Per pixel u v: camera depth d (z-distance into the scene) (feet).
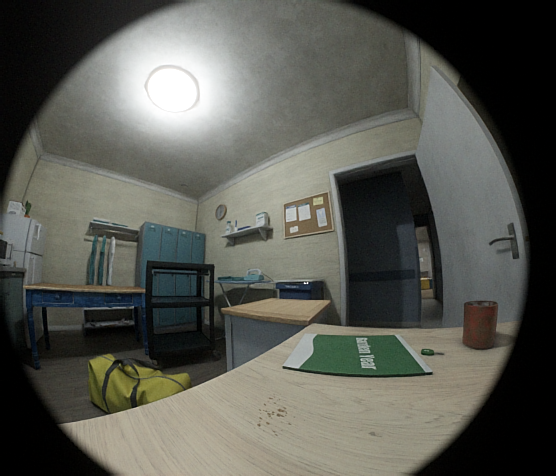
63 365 2.451
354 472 0.210
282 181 7.145
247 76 3.414
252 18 1.732
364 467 0.217
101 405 1.764
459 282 2.356
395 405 0.433
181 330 8.012
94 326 5.233
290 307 2.986
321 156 6.016
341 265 5.203
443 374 0.486
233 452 0.327
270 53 2.697
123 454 0.212
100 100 2.893
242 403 0.594
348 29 1.733
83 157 5.053
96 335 5.167
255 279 6.190
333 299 5.271
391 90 3.130
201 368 4.451
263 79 3.531
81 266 5.670
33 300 2.106
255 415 0.517
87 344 4.156
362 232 8.652
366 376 0.701
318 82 3.502
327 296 5.417
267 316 2.353
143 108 3.863
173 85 3.214
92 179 6.066
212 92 3.867
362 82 3.182
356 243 8.827
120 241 7.448
